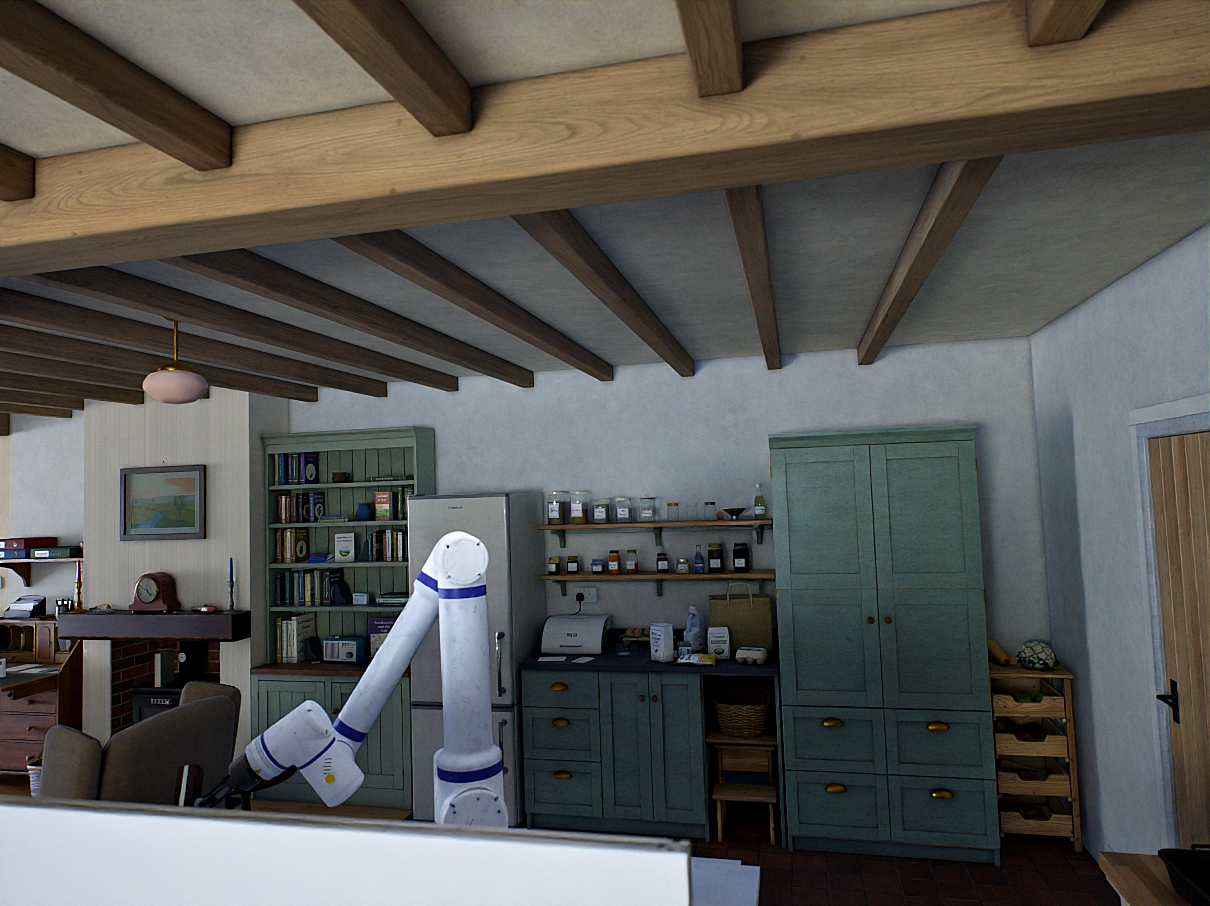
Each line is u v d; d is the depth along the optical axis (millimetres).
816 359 4641
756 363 4723
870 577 3906
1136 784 3238
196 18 1258
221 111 1559
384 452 5240
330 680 4817
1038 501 4322
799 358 4665
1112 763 3484
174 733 2949
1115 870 1850
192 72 1415
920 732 3822
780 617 3998
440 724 4364
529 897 834
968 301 3467
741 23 1323
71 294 2852
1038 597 4297
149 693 5124
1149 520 2977
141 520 5193
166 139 1477
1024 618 4308
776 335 3625
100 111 1364
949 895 3483
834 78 1333
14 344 3313
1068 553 3920
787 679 3974
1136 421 3040
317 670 4832
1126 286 3099
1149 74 1220
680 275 2880
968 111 1281
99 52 1307
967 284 3162
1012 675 3933
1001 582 4345
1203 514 2601
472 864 850
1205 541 2597
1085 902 3388
